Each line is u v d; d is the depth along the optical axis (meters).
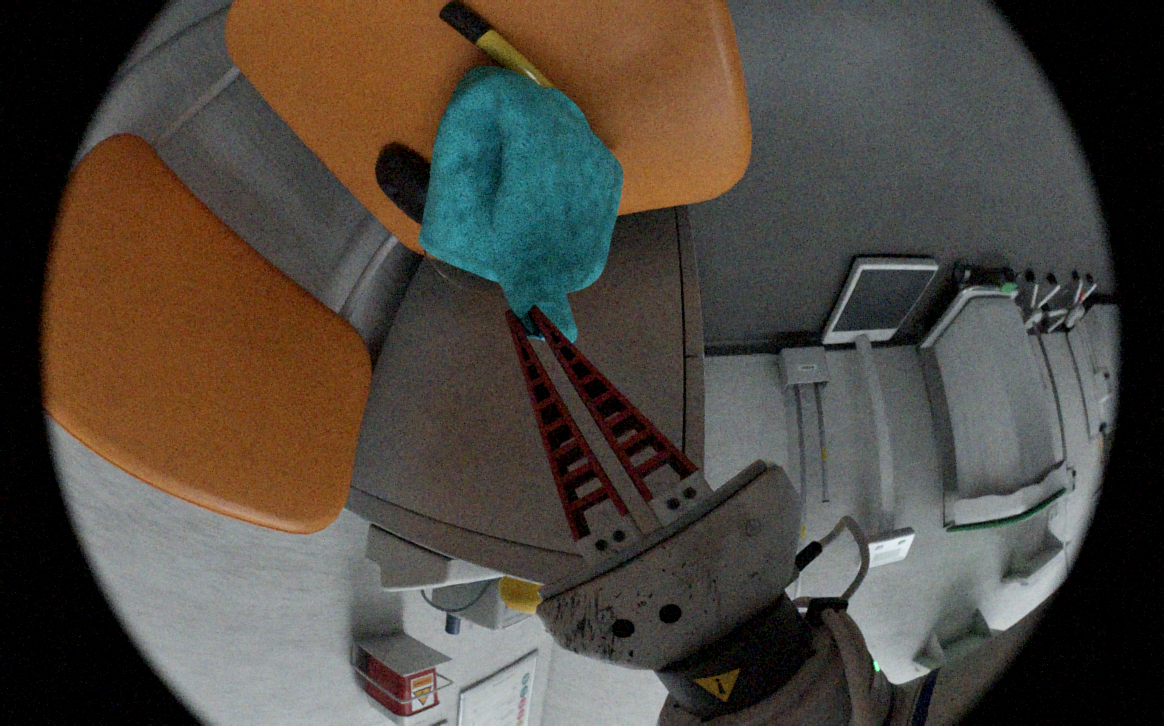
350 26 0.132
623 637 0.089
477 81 0.132
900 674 0.350
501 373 0.372
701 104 0.197
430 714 0.273
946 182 0.442
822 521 0.880
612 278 0.388
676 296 0.347
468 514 0.299
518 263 0.174
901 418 0.912
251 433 0.181
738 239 0.856
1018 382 0.395
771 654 0.065
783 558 0.093
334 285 0.413
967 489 0.537
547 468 0.300
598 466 0.128
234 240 0.182
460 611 0.384
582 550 0.112
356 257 0.451
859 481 0.888
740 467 1.100
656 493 0.258
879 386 0.928
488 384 0.371
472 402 0.366
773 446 1.091
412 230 0.355
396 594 0.431
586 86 0.197
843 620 0.071
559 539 0.262
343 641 0.291
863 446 0.941
